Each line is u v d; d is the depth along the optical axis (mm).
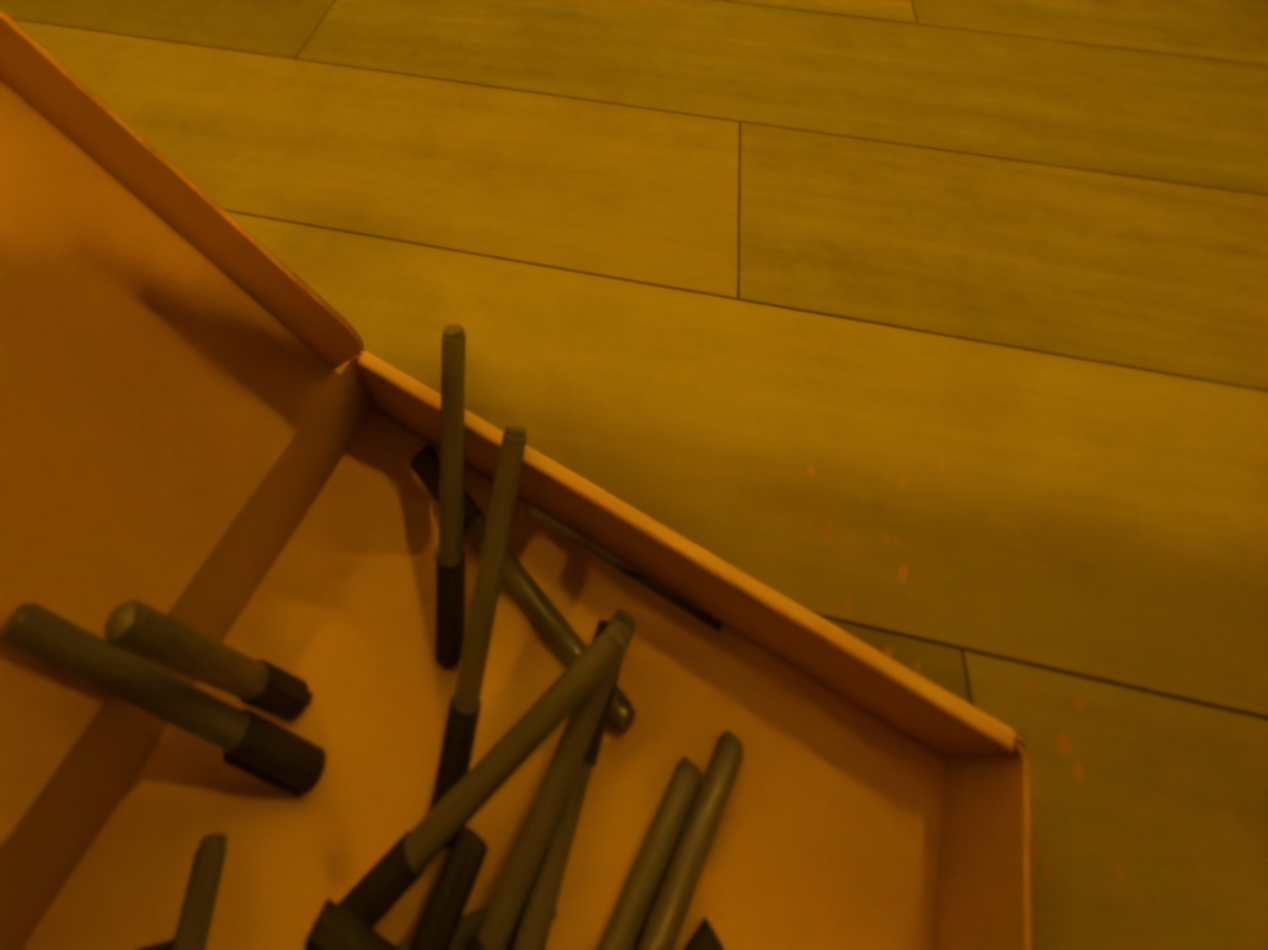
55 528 252
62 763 237
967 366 421
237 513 289
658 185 517
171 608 267
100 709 246
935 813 284
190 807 277
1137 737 303
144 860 266
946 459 383
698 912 263
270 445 305
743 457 383
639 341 430
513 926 246
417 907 261
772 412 400
